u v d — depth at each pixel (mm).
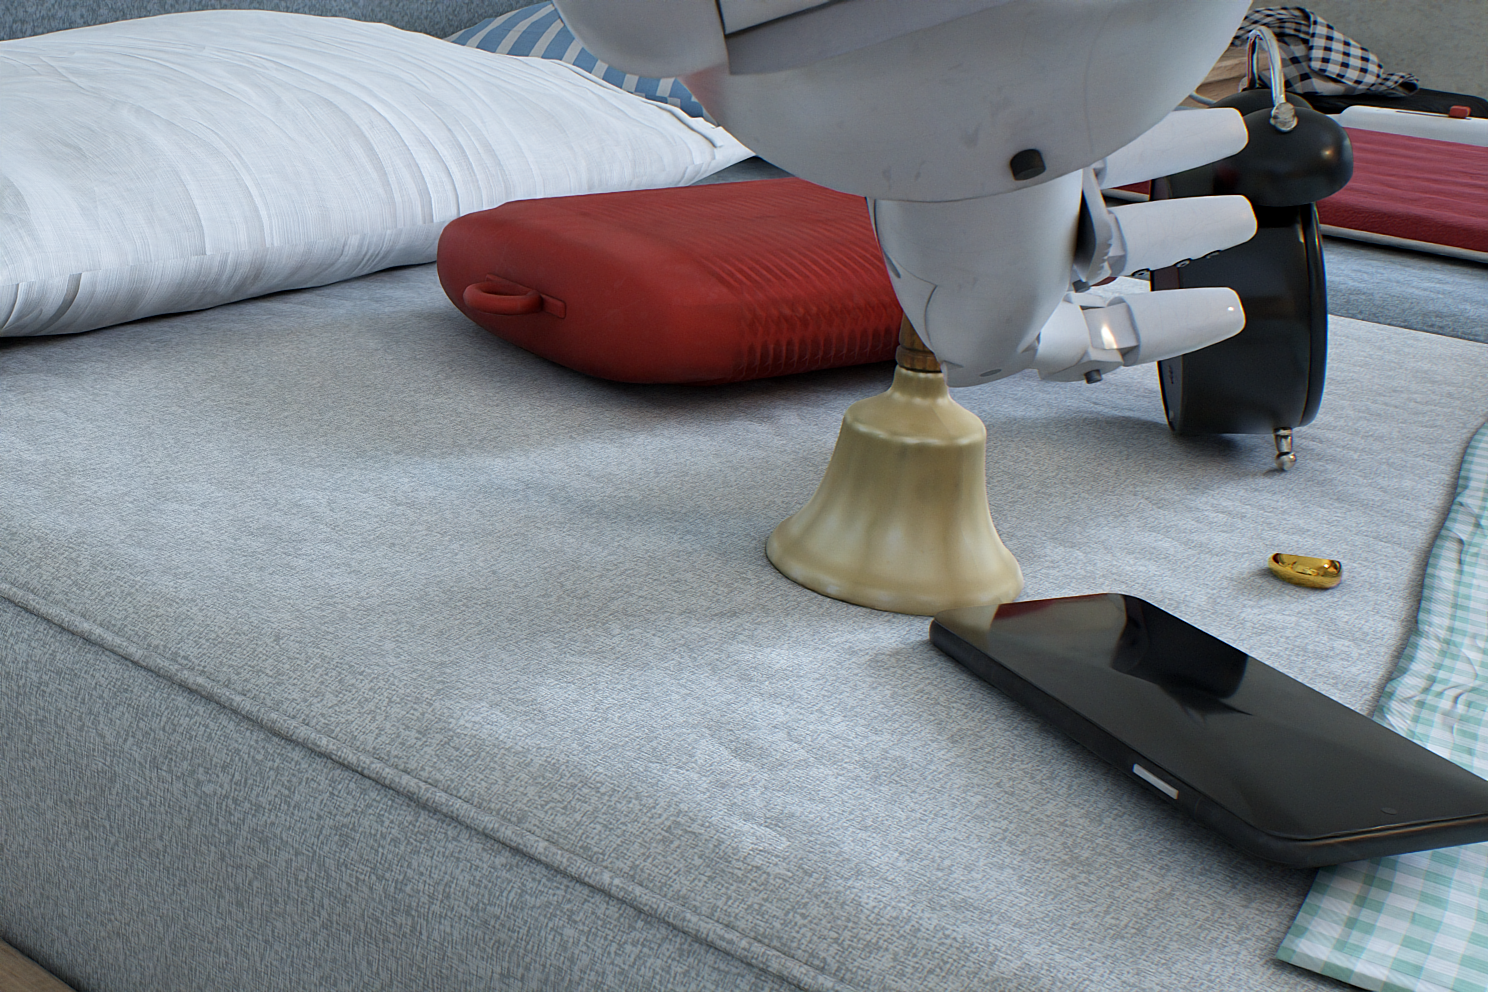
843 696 515
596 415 759
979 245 272
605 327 763
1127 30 209
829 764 478
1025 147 231
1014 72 216
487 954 466
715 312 742
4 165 828
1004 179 235
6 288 780
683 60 184
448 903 475
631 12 175
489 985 468
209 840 541
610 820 461
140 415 749
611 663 535
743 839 445
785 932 420
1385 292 1000
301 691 531
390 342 860
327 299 937
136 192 843
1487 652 541
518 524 641
